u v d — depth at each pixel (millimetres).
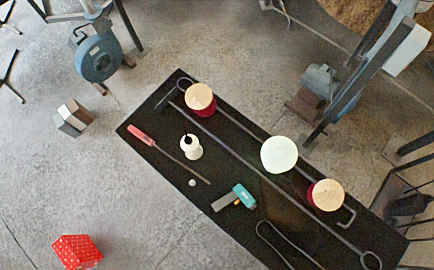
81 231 1631
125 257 1569
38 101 2003
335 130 1832
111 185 1739
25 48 2224
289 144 820
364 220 921
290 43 2117
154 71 2058
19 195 1724
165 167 1020
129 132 1078
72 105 1715
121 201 1699
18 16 2398
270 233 920
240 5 2287
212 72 2035
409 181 1679
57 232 1629
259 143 1044
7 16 2396
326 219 930
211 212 954
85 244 1499
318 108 1843
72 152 1833
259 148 1036
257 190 978
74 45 1779
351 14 1899
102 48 1702
